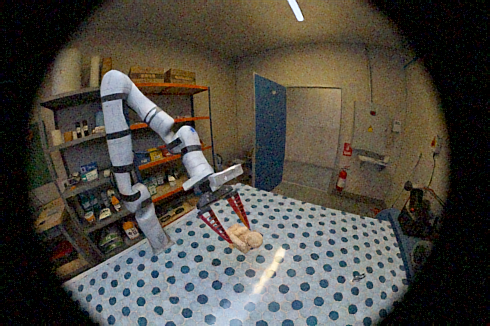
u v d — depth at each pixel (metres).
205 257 0.483
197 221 0.706
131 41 0.952
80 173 0.907
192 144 0.385
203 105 2.304
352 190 1.936
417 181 0.678
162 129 0.358
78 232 0.825
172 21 0.992
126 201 0.357
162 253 0.473
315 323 0.173
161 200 1.976
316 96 3.102
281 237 0.576
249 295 0.320
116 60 0.926
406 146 0.989
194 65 1.898
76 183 0.757
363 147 1.538
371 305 0.136
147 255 0.444
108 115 0.259
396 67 0.763
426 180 0.513
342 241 0.469
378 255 0.309
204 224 0.685
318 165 3.692
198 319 0.225
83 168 0.860
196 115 2.237
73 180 0.728
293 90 3.456
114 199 1.062
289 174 3.270
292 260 0.443
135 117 1.416
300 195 2.347
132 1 0.410
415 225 0.375
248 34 1.555
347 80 1.467
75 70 0.447
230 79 2.682
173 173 1.922
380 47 0.799
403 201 0.907
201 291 0.330
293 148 4.073
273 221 0.691
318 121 3.315
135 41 0.995
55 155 0.597
